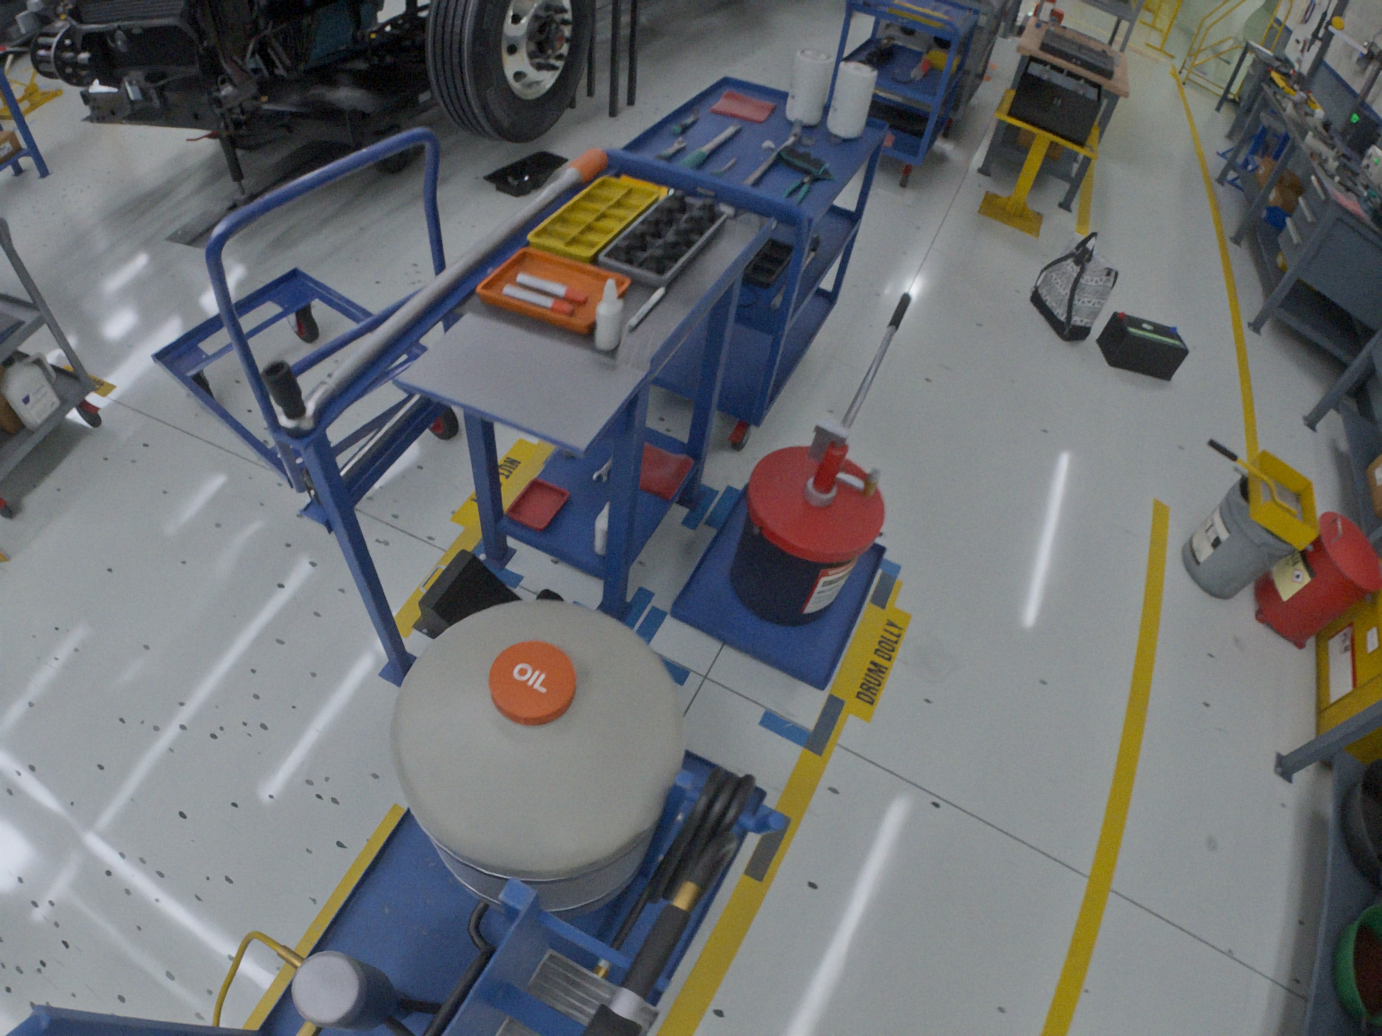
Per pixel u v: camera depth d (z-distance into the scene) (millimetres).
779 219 1578
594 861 1112
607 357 1267
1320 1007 1339
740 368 2282
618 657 1182
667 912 875
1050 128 2561
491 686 1043
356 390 1237
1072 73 2515
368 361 1241
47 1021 741
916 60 3022
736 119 1844
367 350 1233
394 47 2945
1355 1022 1306
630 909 1544
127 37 2148
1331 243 2270
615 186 1527
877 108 3292
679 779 1056
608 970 1402
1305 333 2678
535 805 1078
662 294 1337
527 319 1319
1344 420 2319
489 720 1090
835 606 1942
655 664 1209
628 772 1107
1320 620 1868
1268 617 2031
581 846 1086
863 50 3033
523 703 1030
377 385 2198
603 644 1191
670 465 2048
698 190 1618
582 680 1118
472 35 2385
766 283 1939
